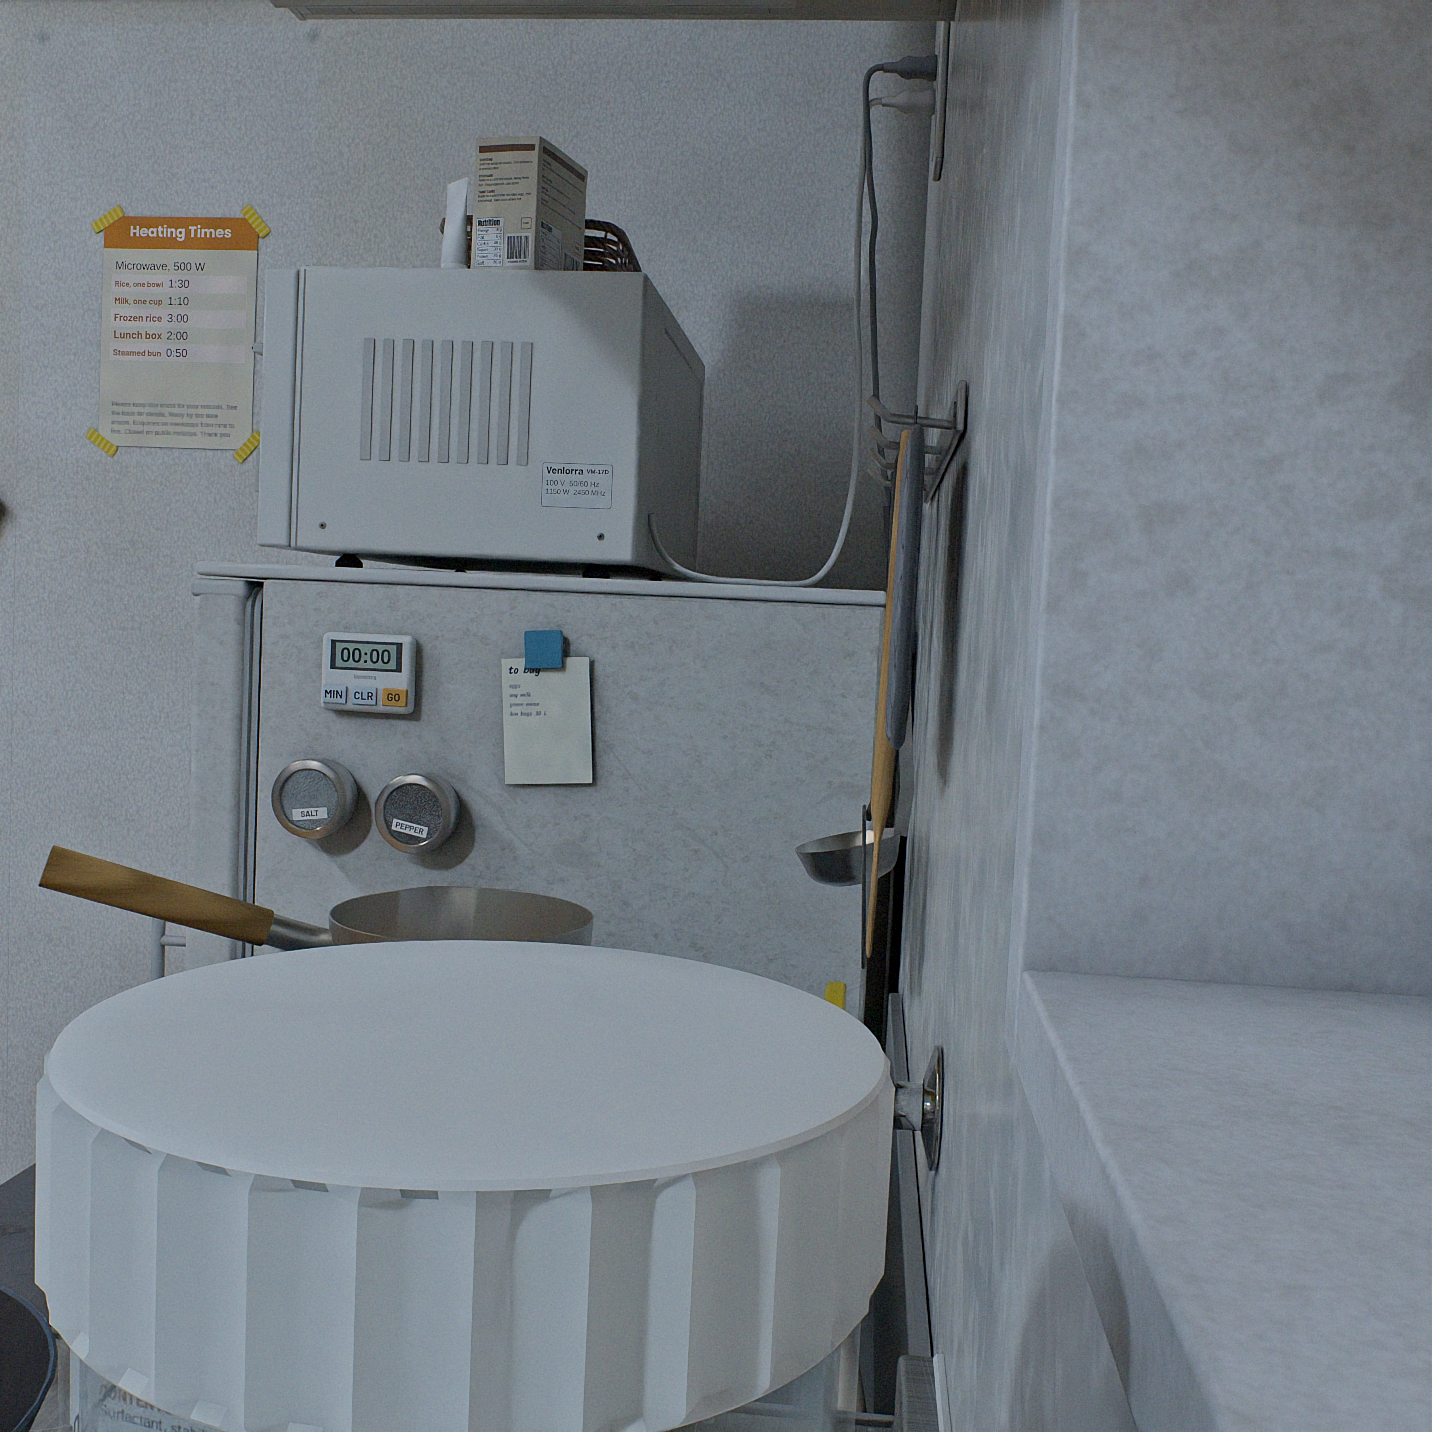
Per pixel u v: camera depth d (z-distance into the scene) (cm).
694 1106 14.0
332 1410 12.2
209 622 127.7
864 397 183.6
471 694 125.5
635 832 124.7
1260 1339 15.0
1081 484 30.7
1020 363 43.7
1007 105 53.9
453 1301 12.1
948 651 74.8
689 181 184.4
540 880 125.8
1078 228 30.4
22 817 198.7
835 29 181.5
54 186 193.3
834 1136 13.9
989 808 46.3
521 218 126.2
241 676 128.0
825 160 182.5
